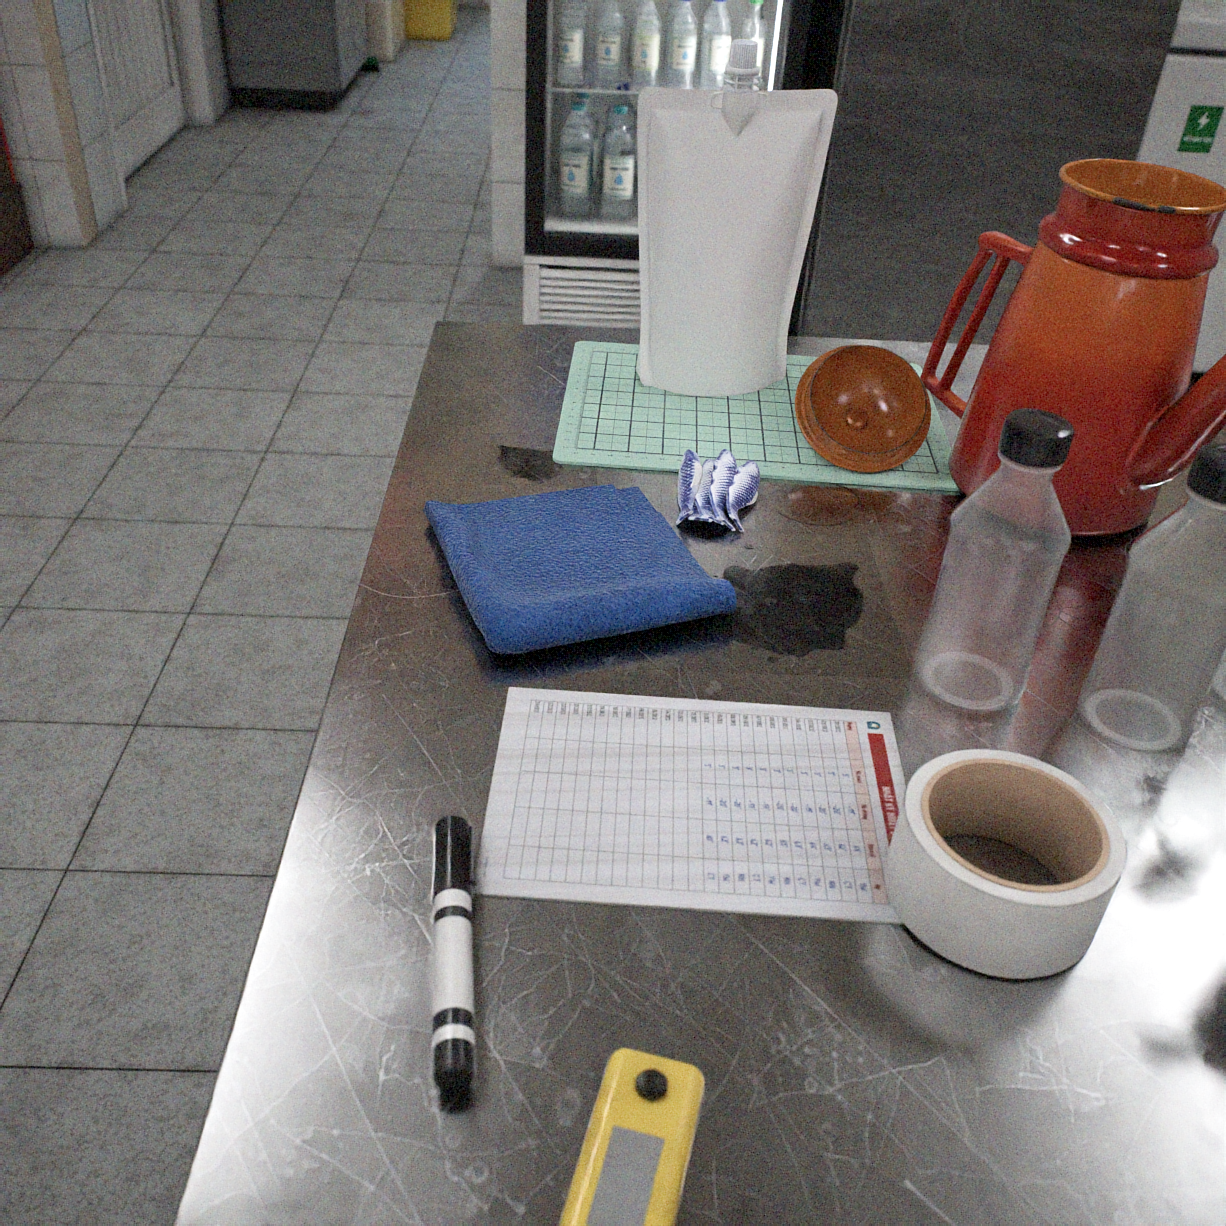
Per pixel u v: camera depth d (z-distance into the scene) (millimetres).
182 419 2726
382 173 4325
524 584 729
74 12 3437
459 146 4660
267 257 3584
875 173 2680
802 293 2922
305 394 2858
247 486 2500
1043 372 783
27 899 1603
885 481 879
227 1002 1489
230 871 1659
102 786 1779
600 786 609
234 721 1909
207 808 1753
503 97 3333
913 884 532
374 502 2473
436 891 532
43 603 2137
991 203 2720
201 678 1990
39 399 2771
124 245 3607
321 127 4785
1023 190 2704
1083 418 781
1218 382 736
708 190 901
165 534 2337
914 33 2516
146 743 1858
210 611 2142
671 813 596
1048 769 566
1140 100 2595
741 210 911
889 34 2517
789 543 807
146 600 2160
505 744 631
